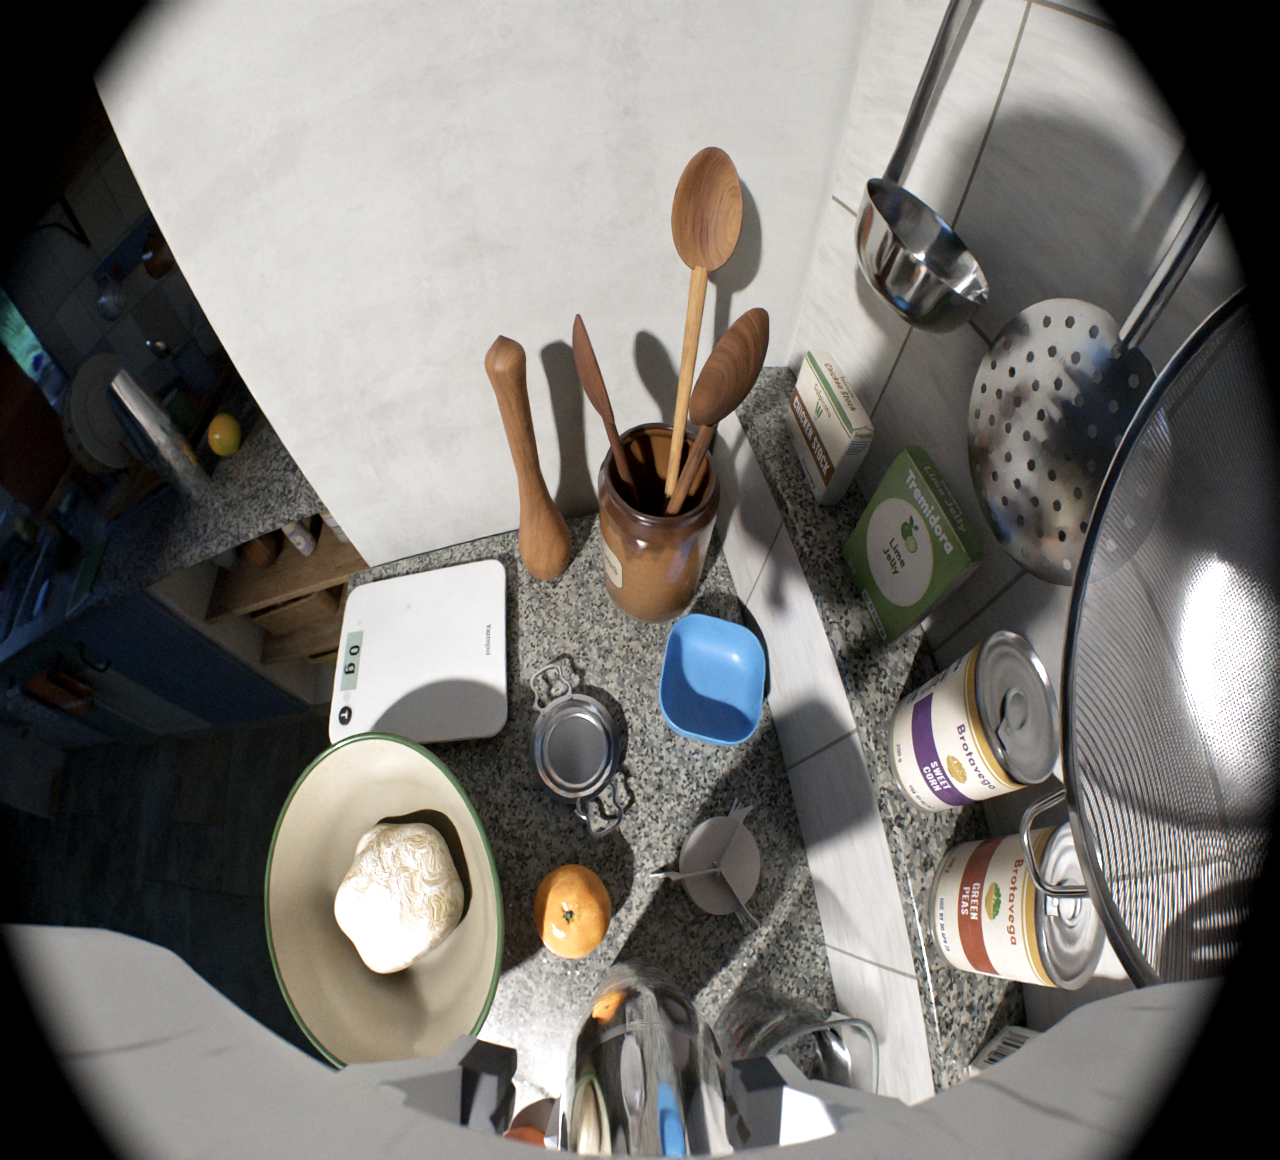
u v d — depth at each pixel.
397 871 0.260
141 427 0.371
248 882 0.966
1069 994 0.098
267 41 0.085
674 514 0.314
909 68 0.121
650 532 0.305
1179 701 0.060
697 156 0.194
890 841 0.193
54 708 0.593
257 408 0.639
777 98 0.183
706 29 0.148
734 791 0.350
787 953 0.286
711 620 0.376
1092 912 0.088
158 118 0.074
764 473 0.312
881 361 0.236
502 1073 0.058
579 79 0.167
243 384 0.699
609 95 0.178
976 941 0.126
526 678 0.397
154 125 0.075
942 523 0.169
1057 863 0.102
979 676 0.139
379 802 0.311
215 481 0.550
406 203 0.198
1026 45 0.056
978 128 0.102
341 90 0.128
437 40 0.128
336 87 0.126
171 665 0.735
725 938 0.296
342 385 0.283
